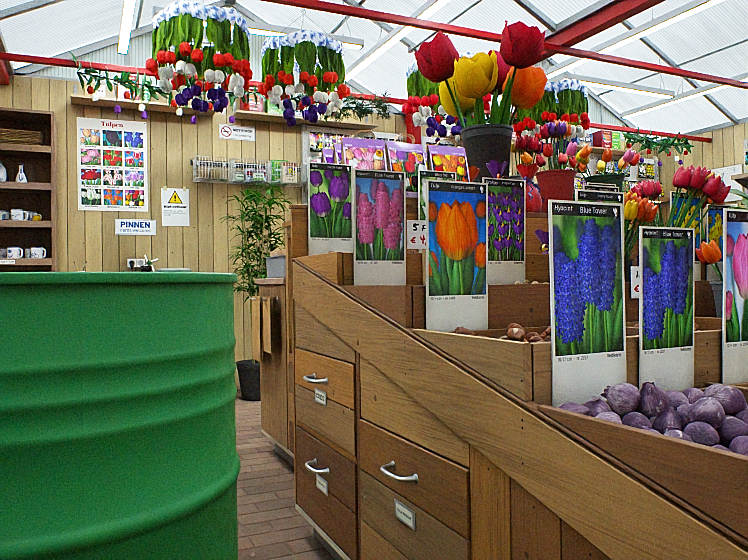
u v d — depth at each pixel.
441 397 1.242
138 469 0.756
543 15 3.835
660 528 0.764
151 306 0.774
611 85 5.523
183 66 3.318
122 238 4.788
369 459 1.562
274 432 3.036
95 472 0.720
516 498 1.032
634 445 0.804
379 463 1.508
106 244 4.740
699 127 6.639
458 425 1.185
